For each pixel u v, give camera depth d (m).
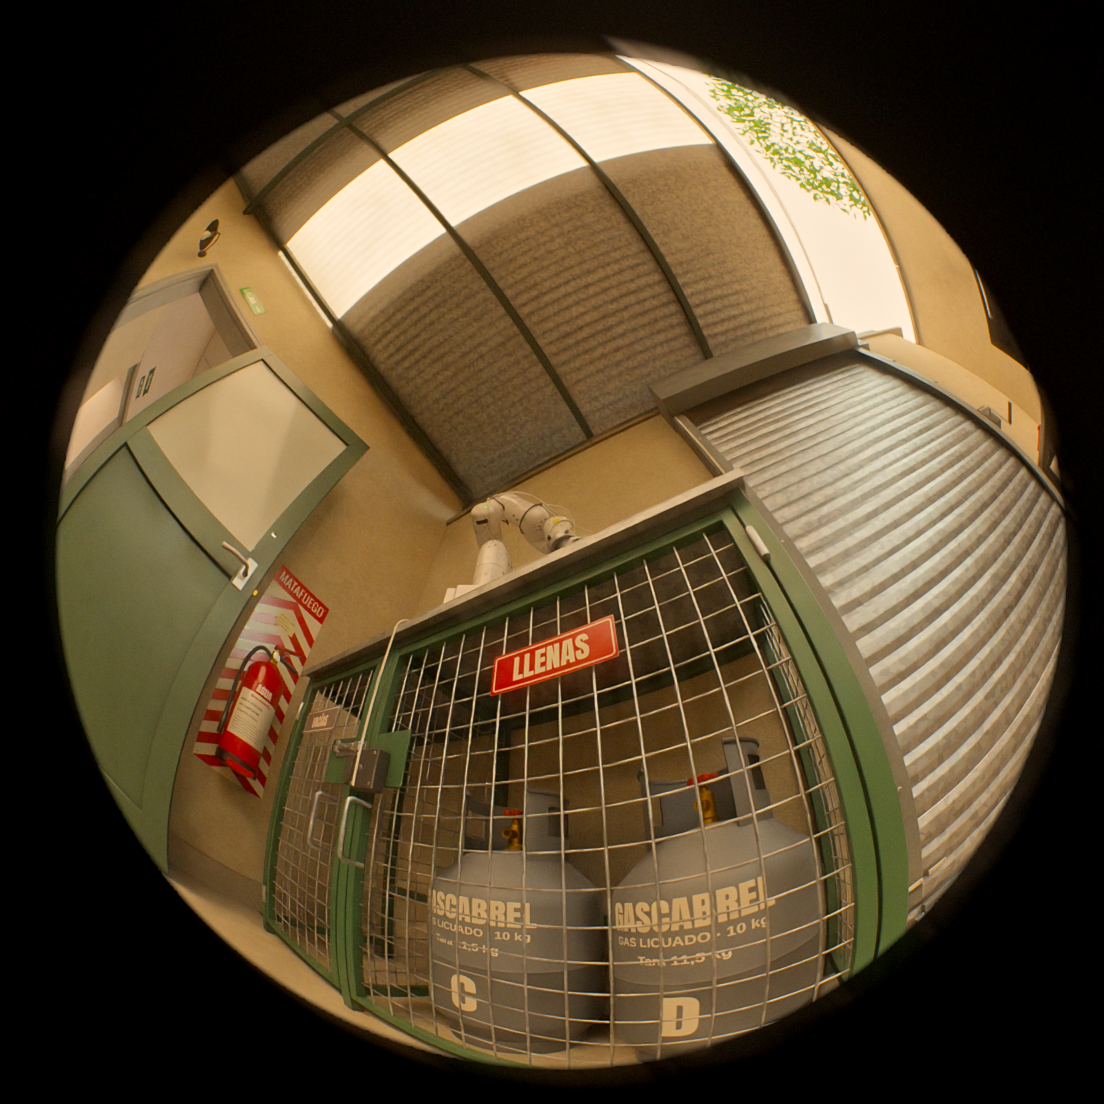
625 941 0.241
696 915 0.218
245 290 0.970
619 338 2.004
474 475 2.604
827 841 0.361
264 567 0.880
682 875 0.278
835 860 0.318
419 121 0.669
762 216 1.252
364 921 0.583
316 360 1.597
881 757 0.186
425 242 1.487
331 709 0.717
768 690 0.699
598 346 2.038
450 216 1.381
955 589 0.442
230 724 0.604
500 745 0.937
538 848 0.458
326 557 1.379
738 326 1.870
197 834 0.309
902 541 0.632
